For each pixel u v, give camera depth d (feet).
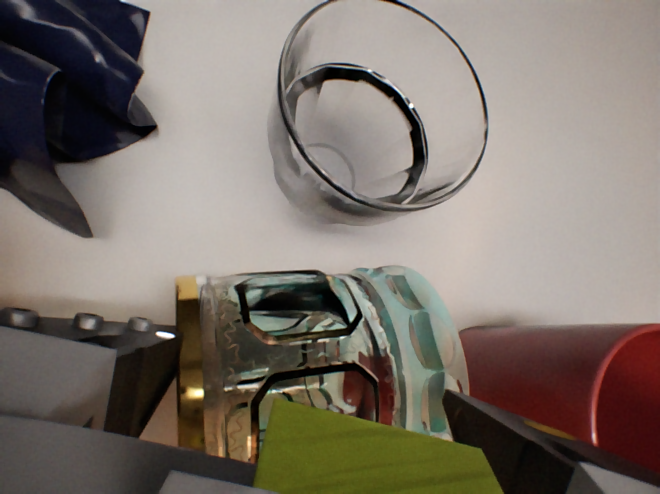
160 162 0.685
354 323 0.463
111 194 0.652
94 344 0.269
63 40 0.520
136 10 0.720
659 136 1.098
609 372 0.692
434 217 0.836
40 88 0.401
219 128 0.729
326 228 0.756
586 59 1.072
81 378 0.220
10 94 0.397
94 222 0.636
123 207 0.653
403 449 0.170
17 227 0.605
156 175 0.679
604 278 0.946
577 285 0.917
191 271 0.666
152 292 0.642
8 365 0.218
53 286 0.603
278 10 0.815
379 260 0.778
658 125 1.104
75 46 0.524
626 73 1.107
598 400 0.723
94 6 0.688
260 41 0.789
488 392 0.608
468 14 0.975
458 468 0.168
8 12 0.500
